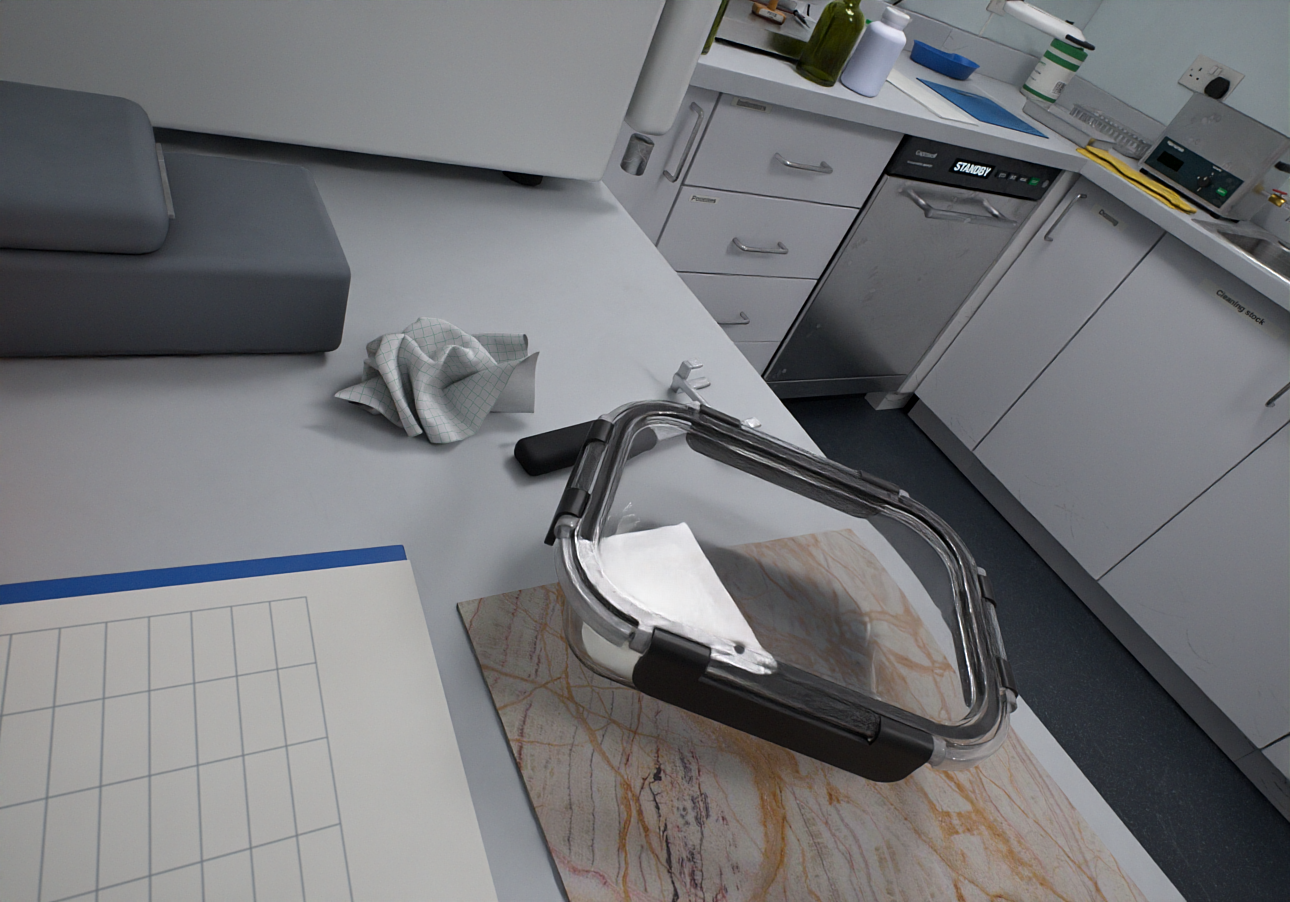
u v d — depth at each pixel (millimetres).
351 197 558
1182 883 1516
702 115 1300
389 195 579
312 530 343
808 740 293
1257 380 1691
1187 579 1831
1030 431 2120
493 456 417
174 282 353
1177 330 1811
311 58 500
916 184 1716
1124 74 2382
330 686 292
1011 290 2135
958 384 2290
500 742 303
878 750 289
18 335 339
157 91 475
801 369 2052
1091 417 1984
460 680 316
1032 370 2103
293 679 289
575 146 635
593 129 631
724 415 398
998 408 2191
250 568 316
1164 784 1697
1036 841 356
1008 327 2150
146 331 364
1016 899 331
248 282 369
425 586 343
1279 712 1702
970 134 1638
